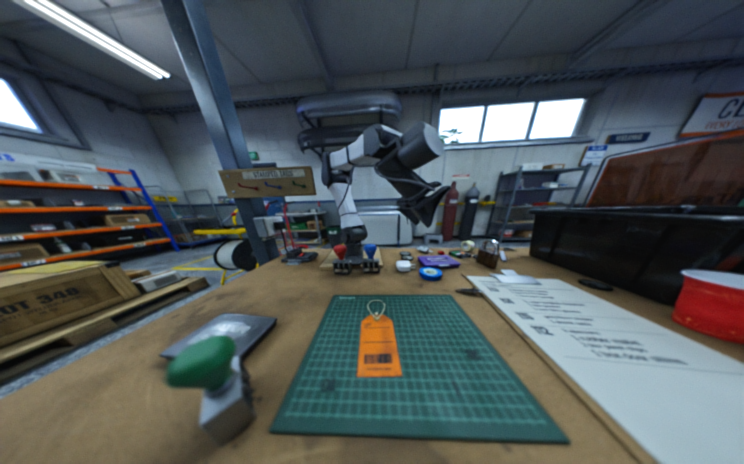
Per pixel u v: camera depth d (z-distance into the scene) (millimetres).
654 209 443
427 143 207
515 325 227
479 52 1986
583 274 371
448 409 137
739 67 1971
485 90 2224
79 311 920
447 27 1692
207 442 123
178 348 192
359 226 493
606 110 2214
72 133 2011
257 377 170
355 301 294
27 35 1654
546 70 2104
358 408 139
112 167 2304
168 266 2001
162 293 1164
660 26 1742
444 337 210
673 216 236
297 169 423
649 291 276
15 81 1748
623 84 2103
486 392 148
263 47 1848
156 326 248
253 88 2407
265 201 3181
